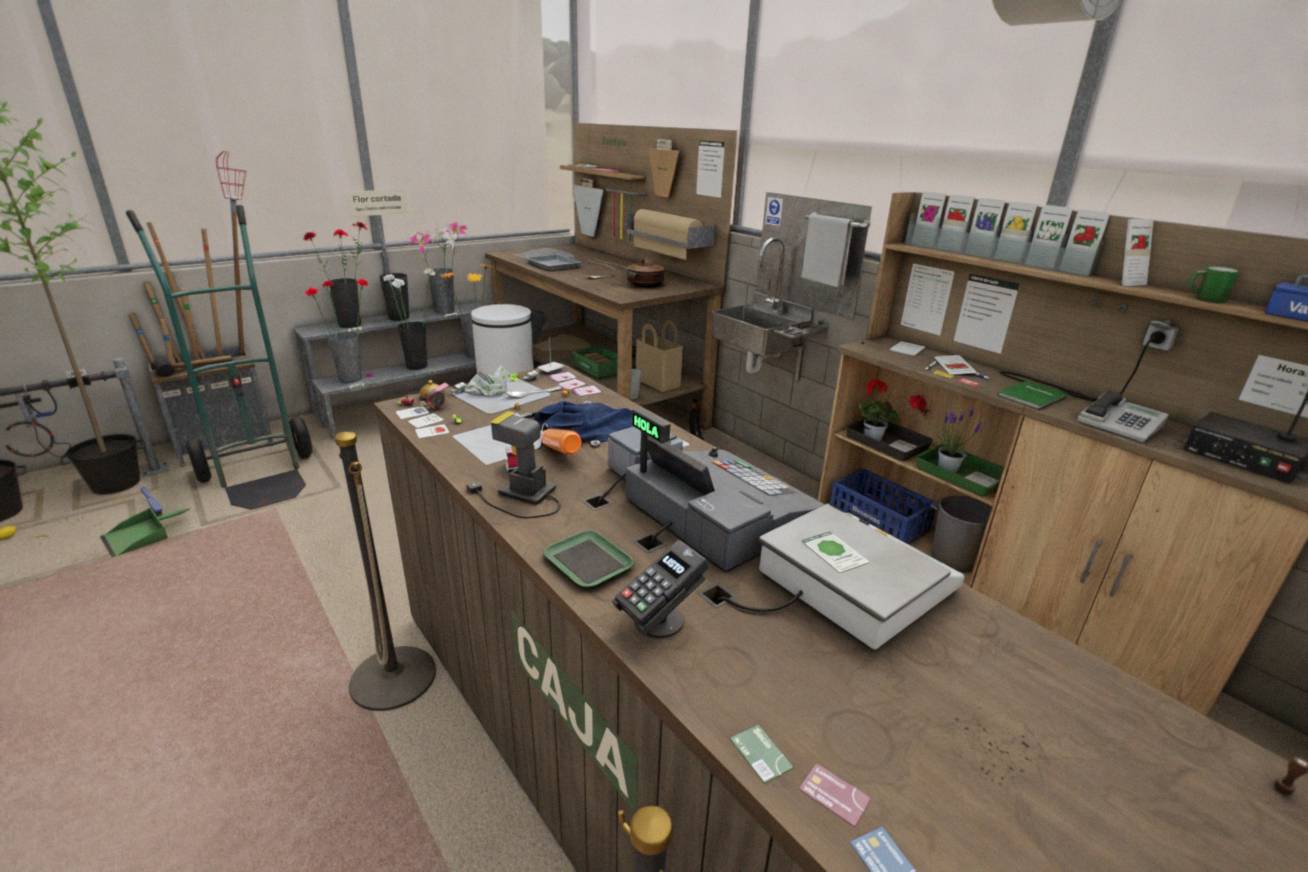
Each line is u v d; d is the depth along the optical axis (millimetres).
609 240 4484
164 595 2550
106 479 3147
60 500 3128
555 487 1640
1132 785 942
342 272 3952
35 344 3189
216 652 2294
